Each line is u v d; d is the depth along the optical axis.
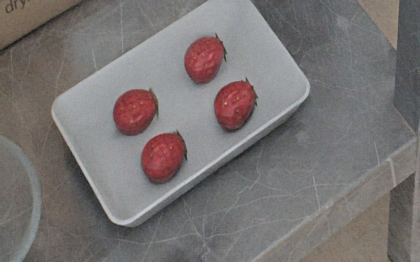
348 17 1.130
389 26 1.431
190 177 0.987
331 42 1.112
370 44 1.112
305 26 1.123
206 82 1.071
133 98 1.029
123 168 1.025
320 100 1.074
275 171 1.030
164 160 0.998
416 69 1.010
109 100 1.058
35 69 1.090
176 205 1.009
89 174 0.990
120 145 1.038
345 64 1.098
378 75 1.091
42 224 0.997
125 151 1.035
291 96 1.062
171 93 1.071
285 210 1.008
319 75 1.090
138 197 1.008
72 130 1.039
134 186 1.014
